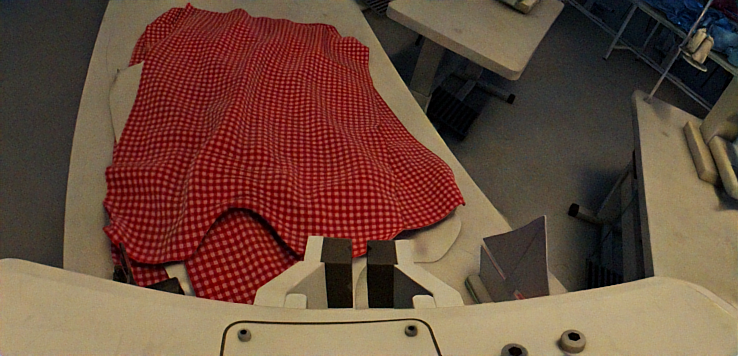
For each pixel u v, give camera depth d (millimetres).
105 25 327
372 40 963
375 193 527
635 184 1878
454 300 89
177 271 233
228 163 371
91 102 241
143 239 217
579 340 77
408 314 70
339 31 897
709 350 86
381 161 607
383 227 503
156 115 331
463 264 583
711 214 1174
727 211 1241
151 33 412
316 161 513
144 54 383
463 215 676
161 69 377
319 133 562
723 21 3712
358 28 965
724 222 1169
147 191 252
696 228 1065
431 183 651
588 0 5513
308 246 84
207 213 303
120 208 210
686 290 113
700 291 112
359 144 598
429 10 1325
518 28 1662
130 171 239
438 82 1689
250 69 522
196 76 439
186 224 268
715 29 3747
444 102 1986
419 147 736
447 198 627
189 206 282
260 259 335
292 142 508
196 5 575
